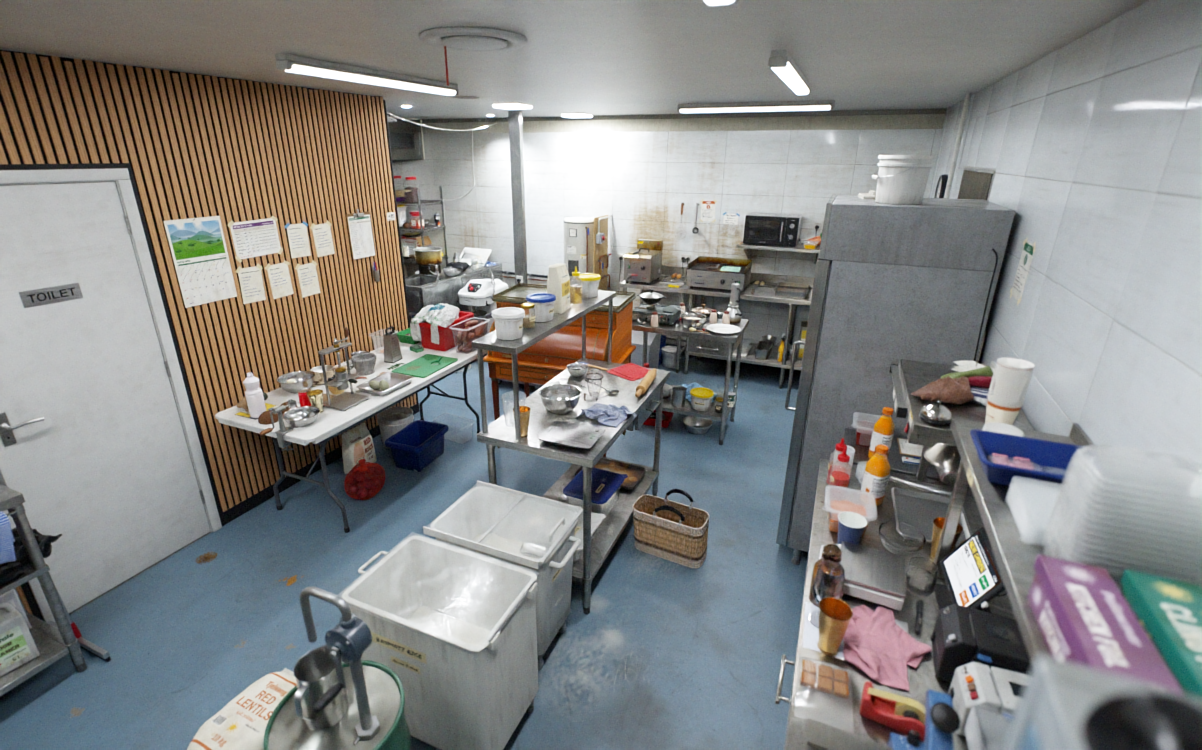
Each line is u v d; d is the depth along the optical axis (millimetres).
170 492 3184
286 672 2198
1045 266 1936
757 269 5935
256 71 2928
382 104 4168
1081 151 1784
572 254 6262
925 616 1652
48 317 2574
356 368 3825
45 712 2330
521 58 2474
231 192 3248
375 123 4134
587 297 3328
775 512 3668
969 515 2118
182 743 2212
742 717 2329
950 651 1411
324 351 3232
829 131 5280
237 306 3392
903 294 2527
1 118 2337
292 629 2743
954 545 1833
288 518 3575
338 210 3947
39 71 2423
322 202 3818
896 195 2499
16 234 2434
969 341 2483
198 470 3298
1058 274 1813
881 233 2485
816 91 3668
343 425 3178
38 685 2448
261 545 3328
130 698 2392
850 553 1816
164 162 2911
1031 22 1750
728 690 2446
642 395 3154
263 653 2611
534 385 5419
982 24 1781
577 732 2264
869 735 1311
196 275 3131
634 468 3713
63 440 2693
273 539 3380
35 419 2538
